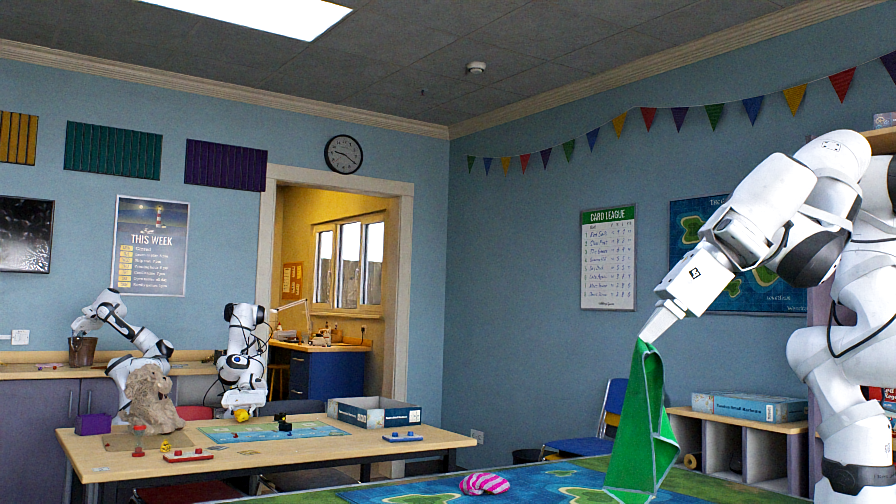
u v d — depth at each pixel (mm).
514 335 4967
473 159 5480
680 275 1026
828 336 1346
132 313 4457
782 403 2999
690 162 3828
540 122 4895
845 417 1307
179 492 3131
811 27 3313
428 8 3480
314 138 5188
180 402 4569
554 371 4602
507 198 5143
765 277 3401
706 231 1042
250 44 4046
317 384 6393
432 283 5680
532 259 4863
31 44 4157
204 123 4760
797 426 2912
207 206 4743
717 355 3607
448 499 1483
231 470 2497
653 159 4042
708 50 3748
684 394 3756
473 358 5352
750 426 2988
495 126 5326
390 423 3227
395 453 2793
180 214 4631
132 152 4469
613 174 4292
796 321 3273
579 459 1936
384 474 5448
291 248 8629
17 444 3641
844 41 3179
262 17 3664
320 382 6410
